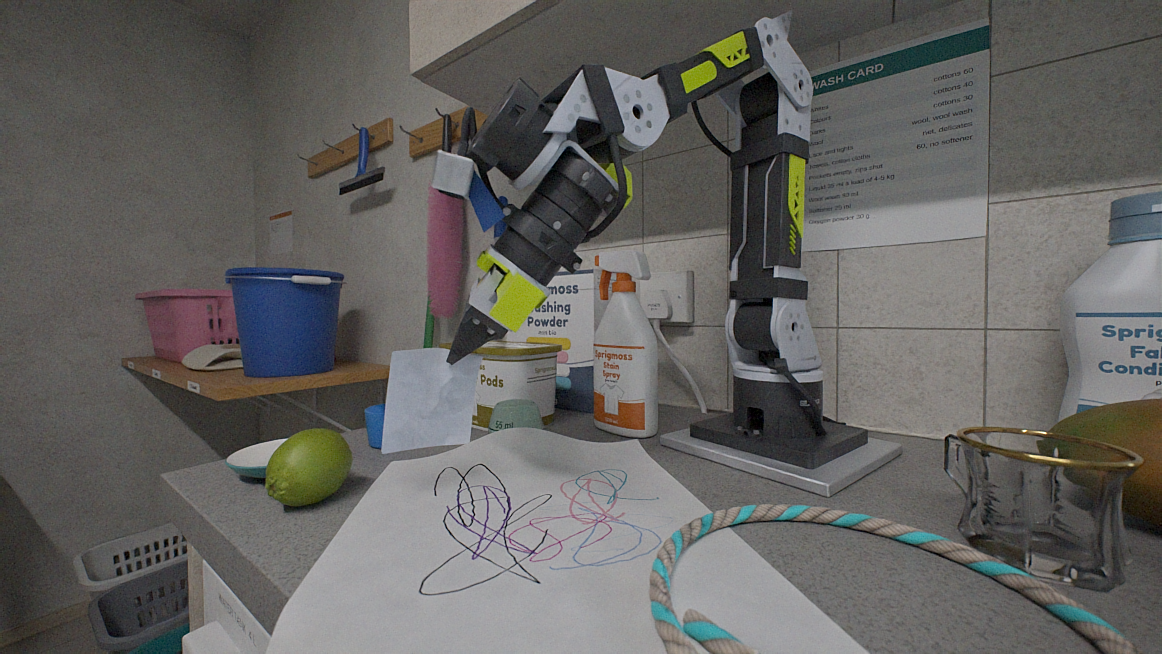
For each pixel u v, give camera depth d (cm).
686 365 73.0
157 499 168.3
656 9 52.5
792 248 45.6
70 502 150.1
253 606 28.1
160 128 168.2
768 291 45.6
